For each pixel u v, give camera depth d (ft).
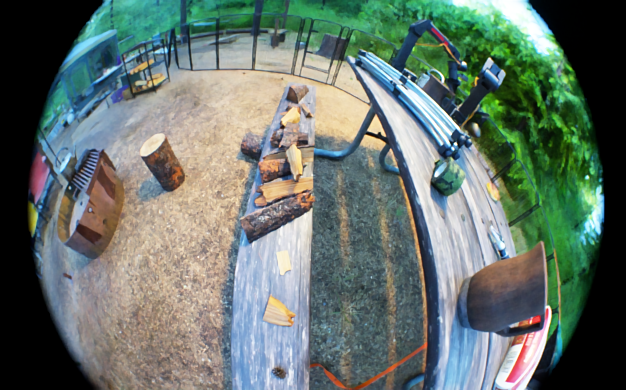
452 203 1.051
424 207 0.931
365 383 1.907
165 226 2.568
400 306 2.901
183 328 1.786
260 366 0.992
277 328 1.233
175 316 1.840
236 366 0.929
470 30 4.971
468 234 0.938
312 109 3.026
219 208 3.106
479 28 3.666
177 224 2.679
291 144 2.076
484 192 1.447
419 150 1.281
